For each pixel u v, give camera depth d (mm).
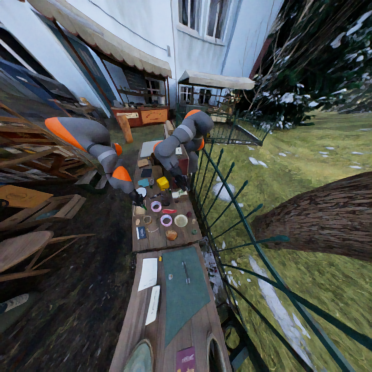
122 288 1109
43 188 1936
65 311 1076
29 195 1274
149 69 2969
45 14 2582
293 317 1156
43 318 1077
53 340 1019
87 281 1154
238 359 842
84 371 950
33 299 1114
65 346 1000
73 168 2364
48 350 1004
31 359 1000
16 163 1347
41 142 1864
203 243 1534
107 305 1062
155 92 5331
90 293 1109
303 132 6527
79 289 1131
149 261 616
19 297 1084
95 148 557
